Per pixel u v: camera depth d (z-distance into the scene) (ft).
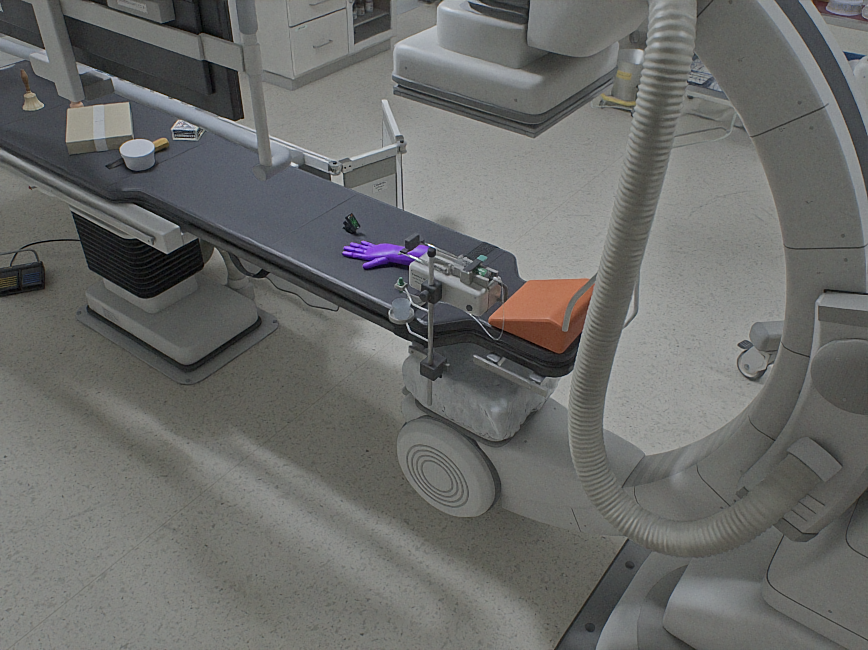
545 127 5.802
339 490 9.445
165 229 8.872
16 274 12.502
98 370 11.047
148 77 7.396
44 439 10.018
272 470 9.673
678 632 7.445
